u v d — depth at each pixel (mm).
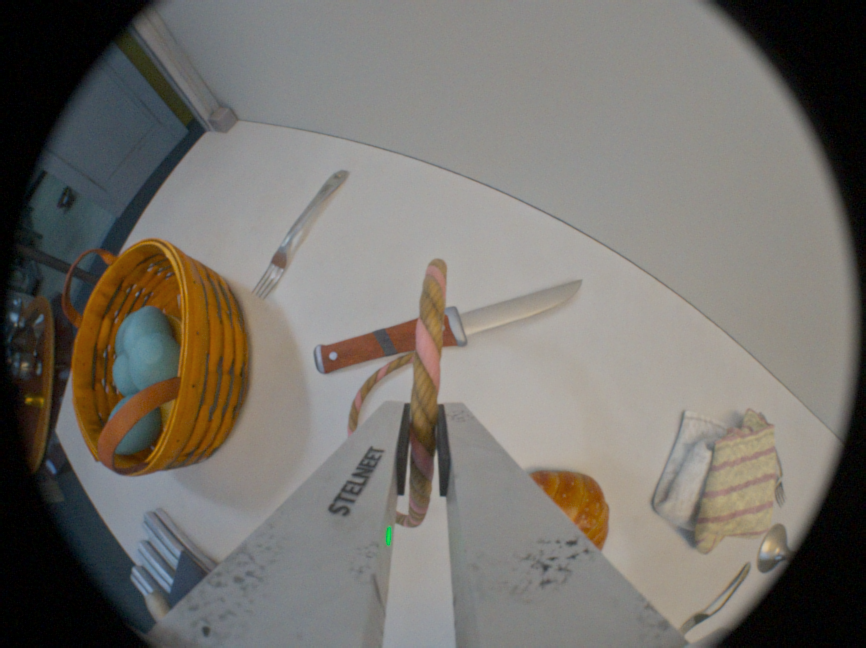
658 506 213
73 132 707
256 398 269
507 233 302
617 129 166
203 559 213
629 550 216
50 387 436
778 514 194
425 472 94
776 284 160
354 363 266
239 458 254
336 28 173
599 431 252
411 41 172
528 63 154
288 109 319
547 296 273
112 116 873
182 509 236
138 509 231
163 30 176
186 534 227
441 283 110
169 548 195
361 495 50
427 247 301
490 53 159
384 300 289
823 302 125
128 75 795
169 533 209
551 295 274
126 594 708
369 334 269
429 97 229
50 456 417
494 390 266
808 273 123
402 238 304
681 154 146
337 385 271
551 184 264
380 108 267
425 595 217
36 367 428
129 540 216
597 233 288
